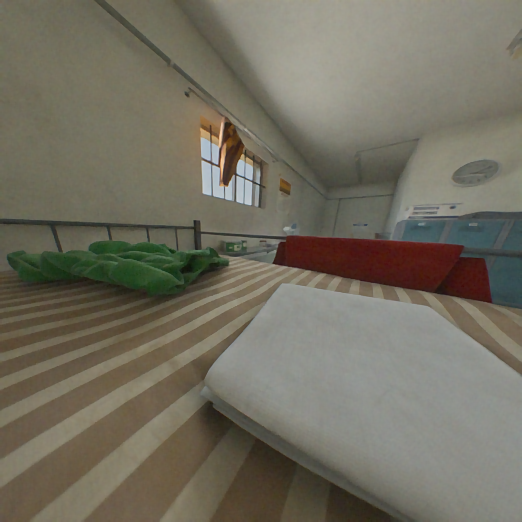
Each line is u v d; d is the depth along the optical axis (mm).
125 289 348
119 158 679
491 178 1377
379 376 141
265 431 108
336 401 113
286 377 131
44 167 533
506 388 134
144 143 737
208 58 890
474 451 93
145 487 86
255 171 1670
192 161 938
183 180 918
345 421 100
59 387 136
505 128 1316
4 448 97
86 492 83
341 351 172
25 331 200
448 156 1517
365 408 110
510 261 1171
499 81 1030
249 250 1339
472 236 1251
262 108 1326
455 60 917
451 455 90
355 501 89
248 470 97
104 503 80
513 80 1021
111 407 122
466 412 115
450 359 164
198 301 309
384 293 378
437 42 835
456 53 882
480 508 72
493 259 1214
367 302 281
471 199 1488
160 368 161
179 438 108
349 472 81
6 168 480
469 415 113
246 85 1126
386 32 802
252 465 100
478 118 1357
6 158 477
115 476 89
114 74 617
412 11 723
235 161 1052
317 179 2859
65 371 152
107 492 83
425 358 166
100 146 627
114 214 703
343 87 1114
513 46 837
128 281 267
